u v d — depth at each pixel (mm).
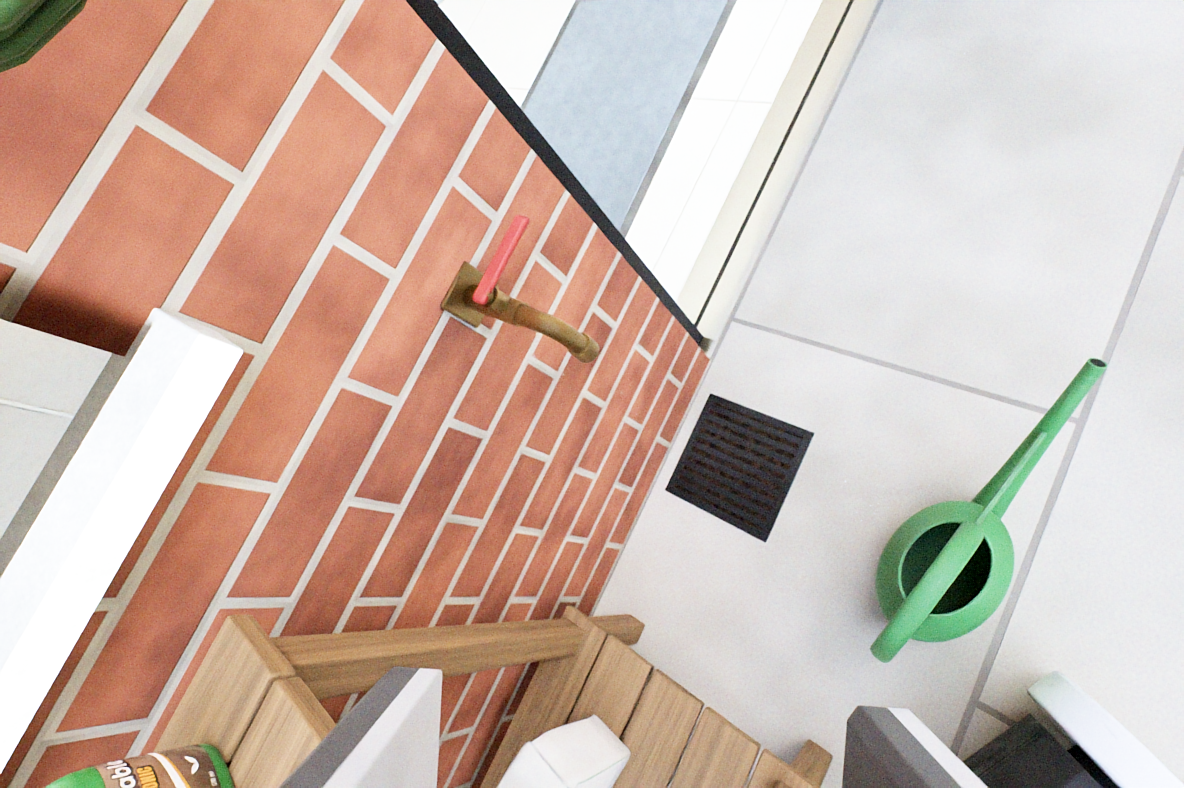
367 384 557
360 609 644
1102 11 1052
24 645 363
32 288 349
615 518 1073
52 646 375
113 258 375
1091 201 957
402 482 632
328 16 428
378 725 69
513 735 867
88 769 347
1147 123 957
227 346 400
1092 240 937
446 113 530
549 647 791
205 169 399
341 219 485
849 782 79
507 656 711
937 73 1164
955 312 998
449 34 548
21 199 334
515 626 753
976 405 936
